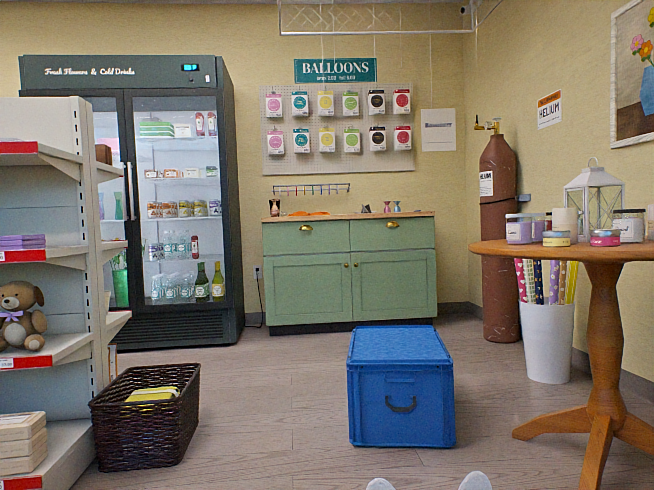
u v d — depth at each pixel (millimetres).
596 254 1257
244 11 3957
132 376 2101
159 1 3878
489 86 3614
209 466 1713
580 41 2516
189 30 3931
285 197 4048
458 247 4180
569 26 2606
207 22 3939
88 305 1813
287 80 4007
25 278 1802
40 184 1791
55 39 3858
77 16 3863
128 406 1818
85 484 1638
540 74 2905
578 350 2631
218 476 1643
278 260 3528
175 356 3168
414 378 1778
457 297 4199
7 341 1566
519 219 3228
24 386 1819
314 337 3525
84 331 1826
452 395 1797
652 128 2038
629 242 1523
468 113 4039
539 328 2397
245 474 1648
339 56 4030
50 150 1553
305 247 3539
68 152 1678
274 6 3973
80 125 1784
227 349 3287
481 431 1904
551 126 2805
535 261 2585
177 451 1732
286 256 3532
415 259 3605
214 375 2733
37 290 1591
